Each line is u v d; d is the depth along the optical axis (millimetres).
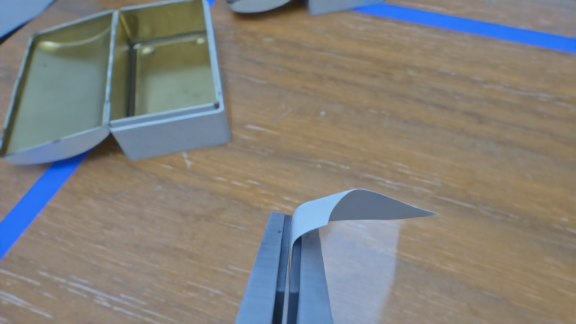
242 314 71
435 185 406
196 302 348
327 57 530
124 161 443
